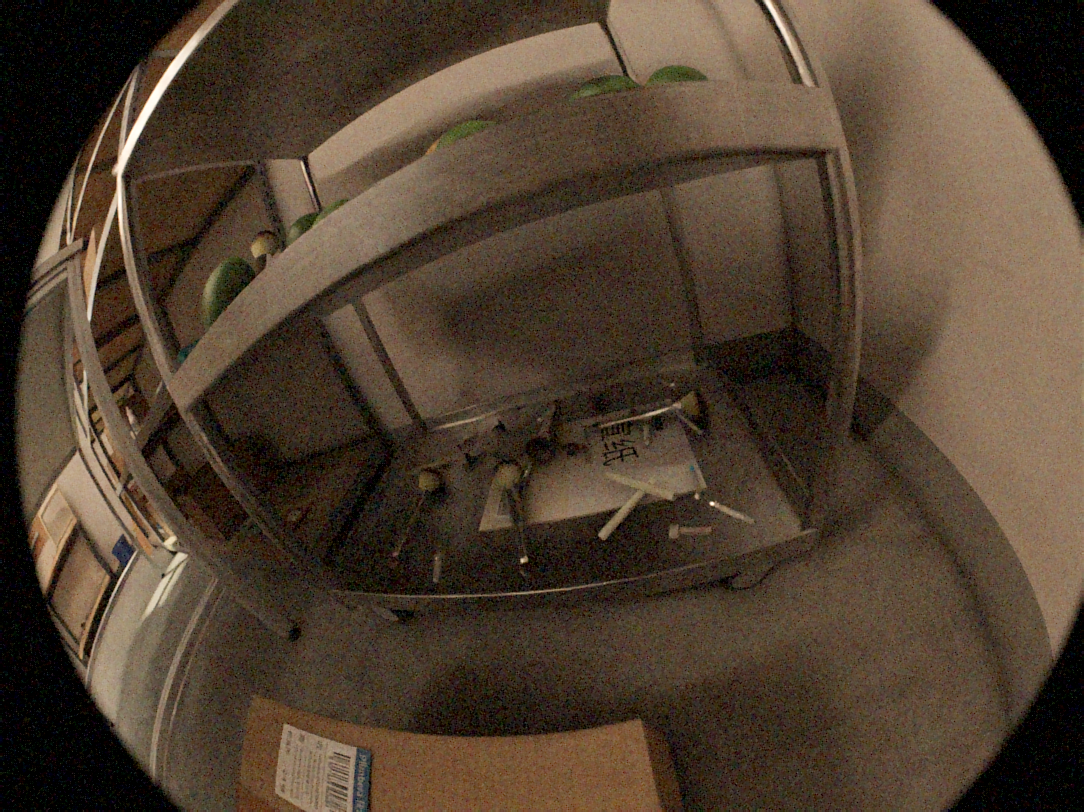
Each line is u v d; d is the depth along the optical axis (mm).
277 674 383
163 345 189
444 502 524
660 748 153
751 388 732
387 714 330
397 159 528
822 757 152
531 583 356
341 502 682
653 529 369
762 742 205
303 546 535
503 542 420
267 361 781
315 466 891
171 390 203
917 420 327
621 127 119
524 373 789
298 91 218
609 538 379
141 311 152
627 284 672
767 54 292
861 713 169
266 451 980
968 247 149
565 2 239
